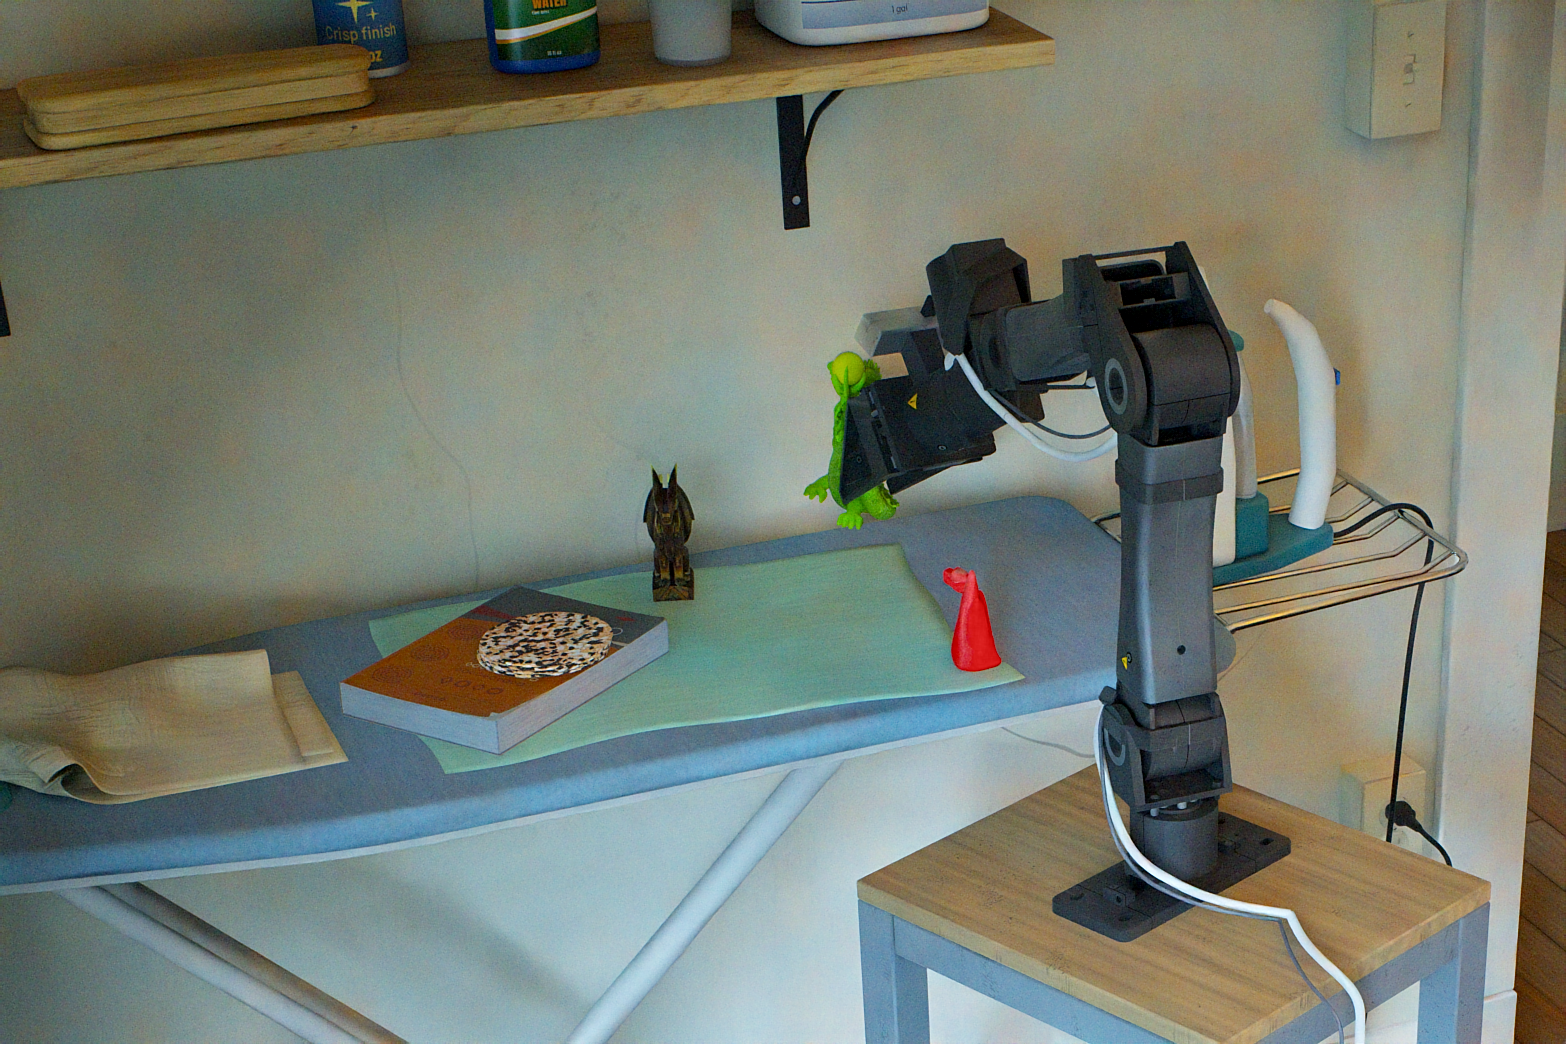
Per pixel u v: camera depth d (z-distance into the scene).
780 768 2.281
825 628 2.427
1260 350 2.791
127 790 2.176
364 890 2.653
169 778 2.192
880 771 2.826
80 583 2.419
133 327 2.344
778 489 2.645
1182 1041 2.070
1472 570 2.993
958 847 2.288
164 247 2.326
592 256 2.475
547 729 2.269
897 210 2.572
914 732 2.305
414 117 2.165
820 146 2.516
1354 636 2.991
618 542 2.603
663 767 2.227
